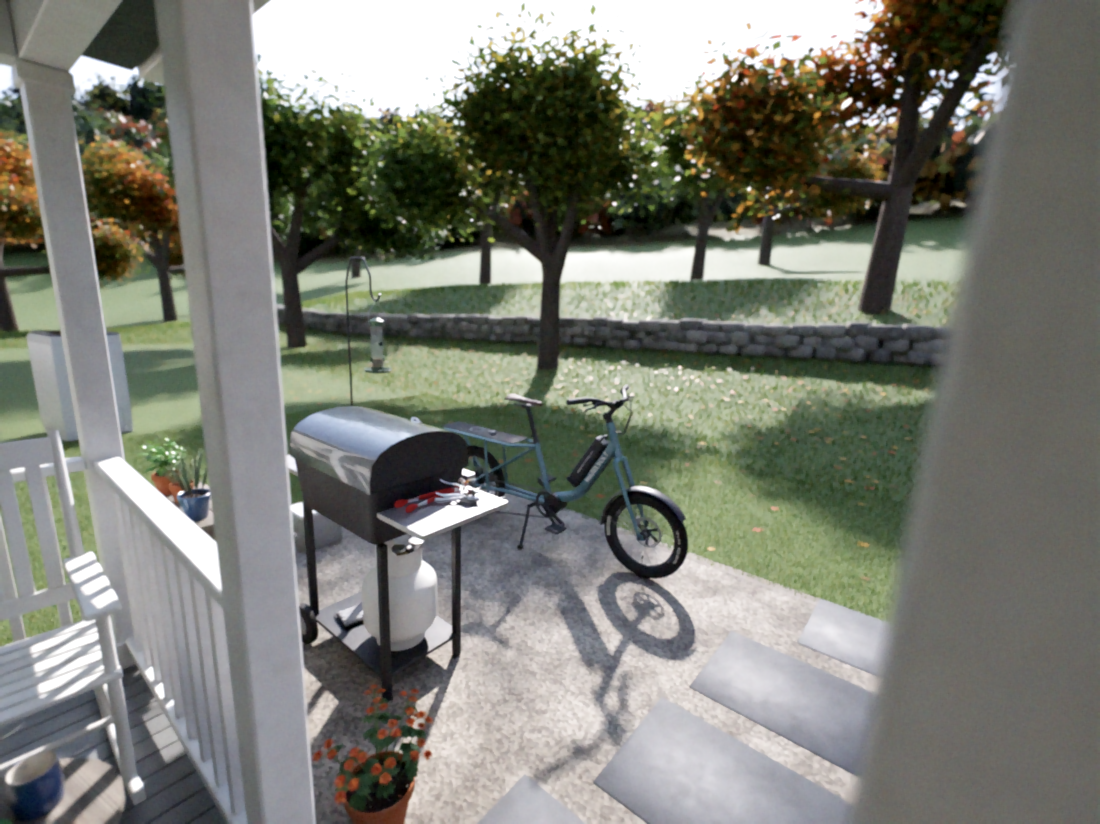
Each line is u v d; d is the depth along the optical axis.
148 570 1.662
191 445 5.071
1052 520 0.225
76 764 1.146
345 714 1.900
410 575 2.040
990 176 0.224
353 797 1.351
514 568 2.978
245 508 0.951
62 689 1.406
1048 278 0.215
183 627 1.456
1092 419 0.213
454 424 3.695
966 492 0.243
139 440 5.170
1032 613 0.234
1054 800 0.239
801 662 2.268
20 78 1.604
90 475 1.904
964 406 0.239
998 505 0.237
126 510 1.791
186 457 4.708
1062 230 0.211
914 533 0.261
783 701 2.038
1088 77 0.200
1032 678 0.238
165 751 1.718
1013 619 0.239
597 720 1.916
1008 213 0.220
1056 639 0.230
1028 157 0.214
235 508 0.937
